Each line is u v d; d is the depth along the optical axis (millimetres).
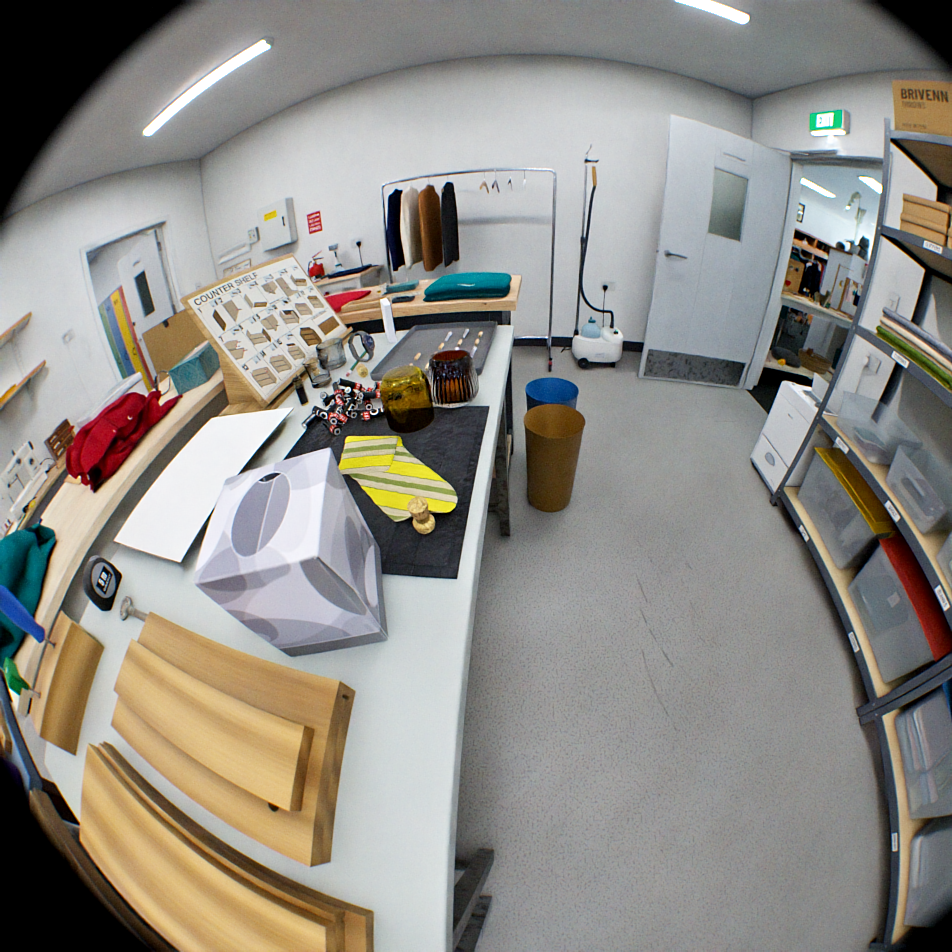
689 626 1119
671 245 1825
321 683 213
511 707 931
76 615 196
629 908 426
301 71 728
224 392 661
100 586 208
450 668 263
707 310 2120
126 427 382
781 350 2626
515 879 524
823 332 2874
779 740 755
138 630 219
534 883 514
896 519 749
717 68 889
